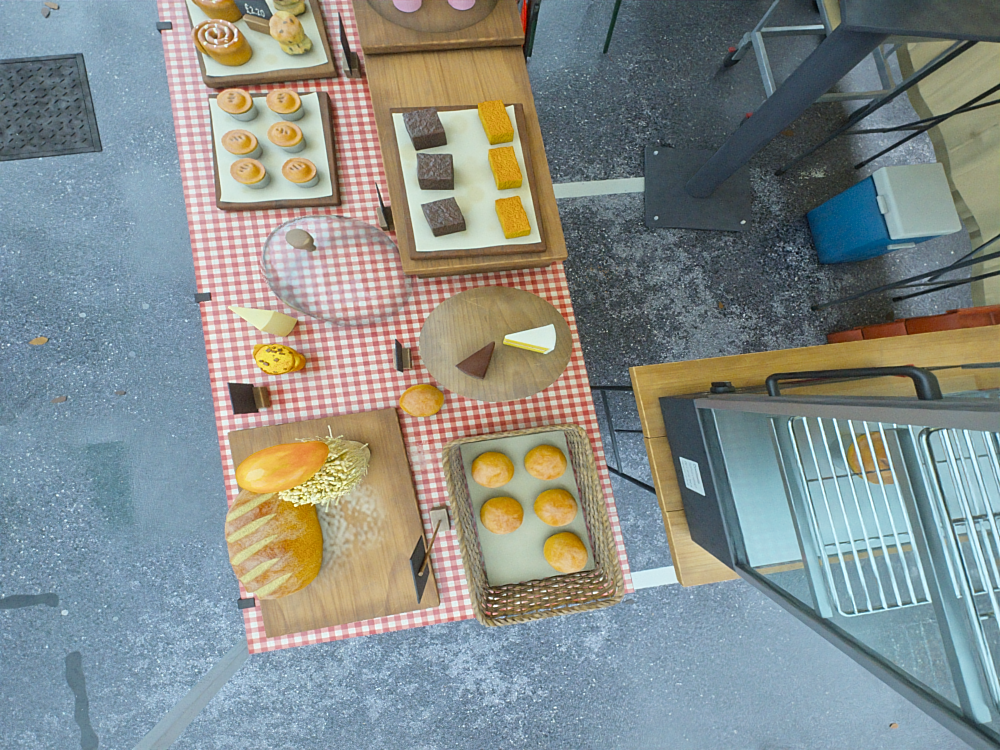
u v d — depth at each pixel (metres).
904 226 1.139
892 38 1.119
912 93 1.355
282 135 0.533
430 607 0.517
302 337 0.556
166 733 0.423
